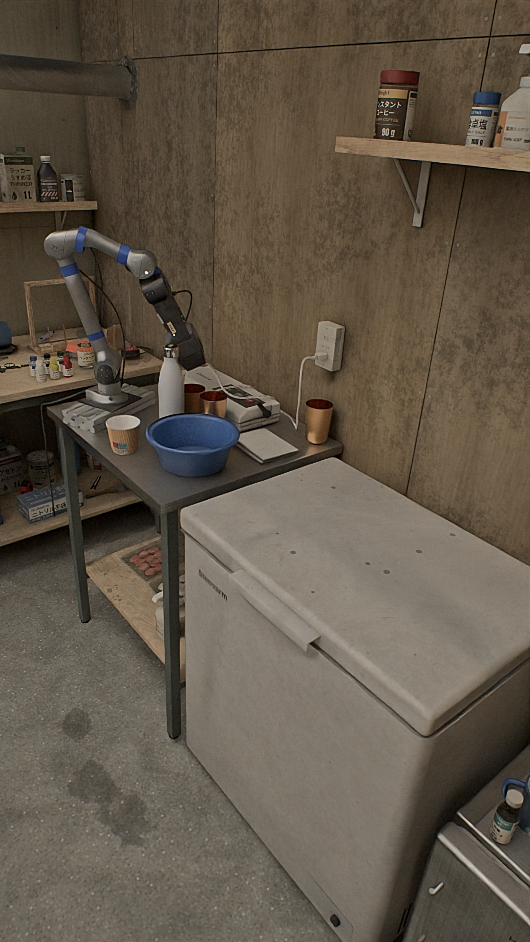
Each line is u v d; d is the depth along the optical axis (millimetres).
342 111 1521
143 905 1501
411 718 1021
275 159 1741
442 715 1008
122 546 2761
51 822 1666
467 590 1267
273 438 1789
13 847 1603
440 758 1091
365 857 1247
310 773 1329
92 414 1810
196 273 2185
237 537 1385
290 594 1227
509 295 1312
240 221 1928
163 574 1635
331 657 1176
